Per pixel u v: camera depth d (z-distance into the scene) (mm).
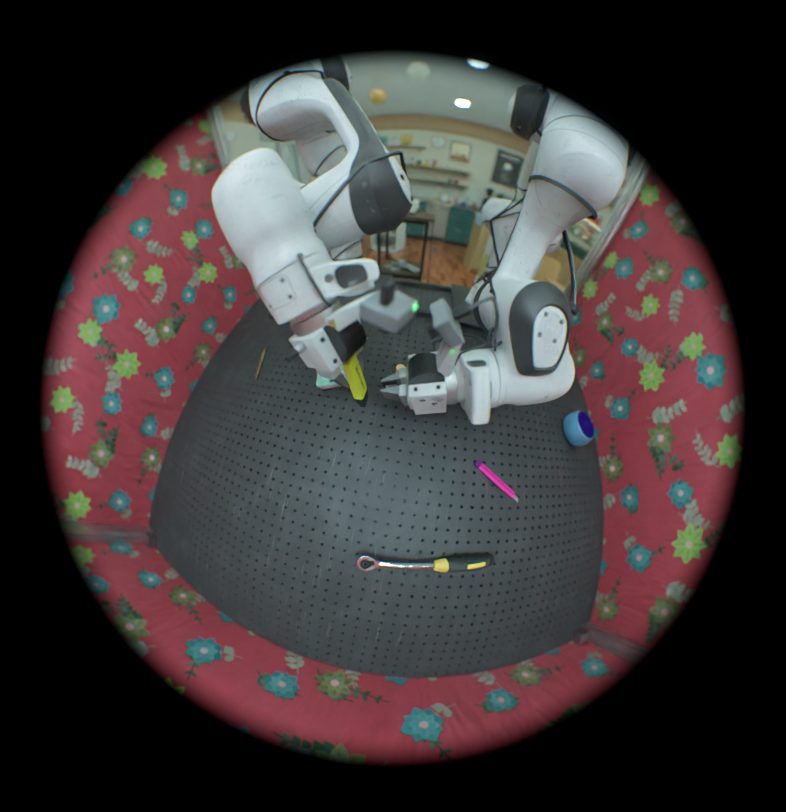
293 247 107
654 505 129
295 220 94
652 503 136
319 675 115
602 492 308
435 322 145
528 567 255
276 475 345
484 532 302
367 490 342
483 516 317
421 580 262
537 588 225
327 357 187
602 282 307
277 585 235
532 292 130
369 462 368
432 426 405
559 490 329
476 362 191
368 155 70
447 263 2387
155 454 287
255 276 114
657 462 152
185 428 375
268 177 56
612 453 306
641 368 219
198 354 436
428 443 388
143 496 217
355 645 185
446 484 349
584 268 350
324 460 366
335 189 97
